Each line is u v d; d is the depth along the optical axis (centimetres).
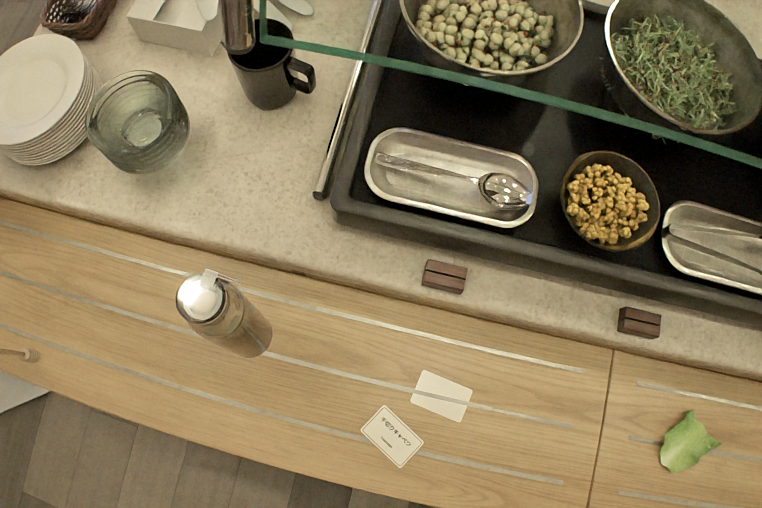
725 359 62.2
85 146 70.2
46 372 65.9
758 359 62.2
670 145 66.0
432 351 67.5
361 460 63.5
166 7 72.4
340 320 68.6
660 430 64.5
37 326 67.7
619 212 59.3
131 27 76.2
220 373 66.4
